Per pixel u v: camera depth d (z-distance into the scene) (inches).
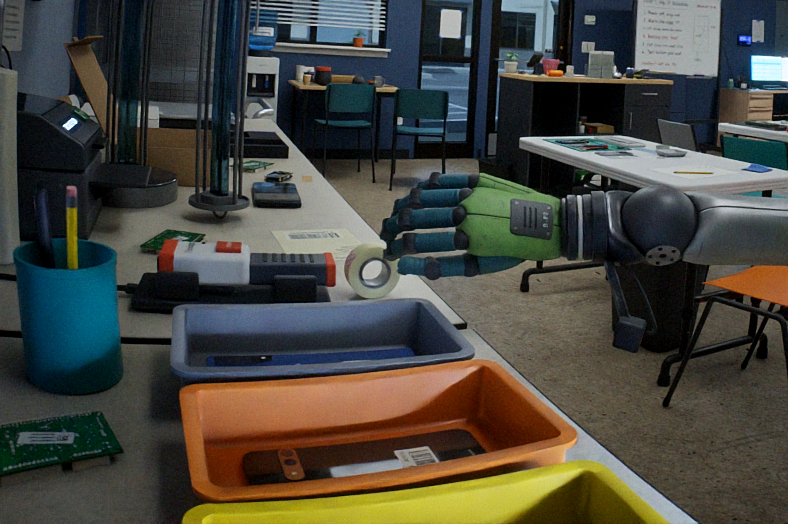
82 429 13.24
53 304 15.22
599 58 217.23
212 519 9.67
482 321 110.92
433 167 255.97
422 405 16.85
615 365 95.23
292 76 252.36
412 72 272.58
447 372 17.22
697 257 23.48
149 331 20.45
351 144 260.91
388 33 268.98
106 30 123.57
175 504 11.75
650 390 86.93
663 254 23.39
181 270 22.95
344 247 33.29
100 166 32.52
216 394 14.44
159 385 16.96
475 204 23.57
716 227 23.41
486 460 12.84
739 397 83.77
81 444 12.62
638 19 296.92
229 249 24.12
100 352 15.95
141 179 31.08
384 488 11.97
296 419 15.29
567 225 23.66
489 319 112.00
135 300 21.76
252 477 12.83
